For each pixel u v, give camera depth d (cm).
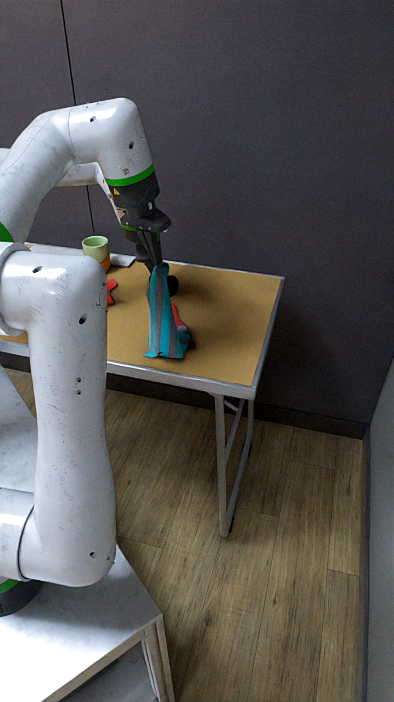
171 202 158.9
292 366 188.6
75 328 57.3
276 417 207.2
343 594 150.5
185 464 191.9
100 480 66.4
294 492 181.3
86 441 63.6
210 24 123.2
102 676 119.5
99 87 141.4
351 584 153.1
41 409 61.9
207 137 142.3
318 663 134.7
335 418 198.3
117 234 172.6
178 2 121.9
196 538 166.4
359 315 166.0
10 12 134.2
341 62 120.6
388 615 116.3
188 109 138.6
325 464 191.7
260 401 205.5
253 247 161.0
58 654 77.4
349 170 137.0
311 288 164.6
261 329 130.6
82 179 111.7
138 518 172.6
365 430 197.6
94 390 62.0
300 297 168.1
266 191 147.7
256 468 190.3
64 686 74.1
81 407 61.4
